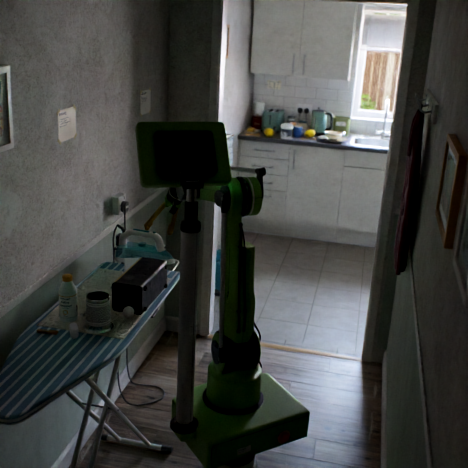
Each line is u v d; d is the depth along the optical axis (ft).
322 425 10.751
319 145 18.280
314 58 18.503
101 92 9.147
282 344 13.289
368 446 10.292
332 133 18.819
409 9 10.694
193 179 5.776
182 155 5.868
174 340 13.205
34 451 8.430
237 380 6.707
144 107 10.902
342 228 19.001
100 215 9.633
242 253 6.438
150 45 10.846
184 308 6.065
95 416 8.843
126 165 10.424
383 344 12.658
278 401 7.025
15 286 7.462
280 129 19.424
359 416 11.049
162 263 8.450
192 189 5.690
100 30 8.873
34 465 8.478
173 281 8.932
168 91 12.067
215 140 6.069
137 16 10.128
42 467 8.719
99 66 8.980
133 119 10.485
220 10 11.369
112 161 9.837
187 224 5.796
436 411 5.212
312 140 18.558
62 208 8.391
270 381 7.395
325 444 10.281
